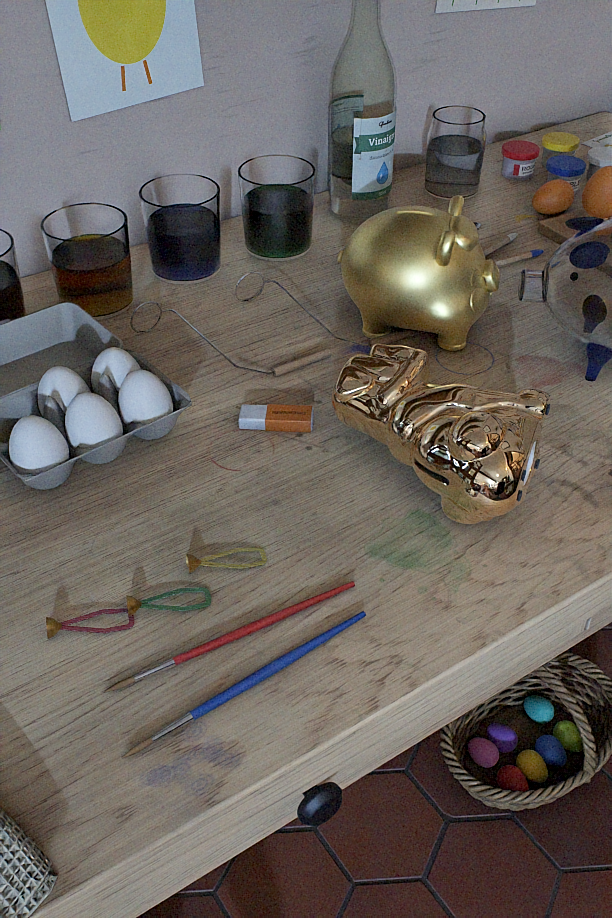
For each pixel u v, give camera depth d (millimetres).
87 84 906
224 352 866
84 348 866
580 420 785
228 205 1076
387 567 656
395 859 1262
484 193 1131
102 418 712
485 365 848
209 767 536
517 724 1415
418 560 661
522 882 1238
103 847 500
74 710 566
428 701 593
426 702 593
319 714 563
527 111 1265
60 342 876
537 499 710
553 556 664
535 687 1438
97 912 504
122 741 549
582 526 687
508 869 1251
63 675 586
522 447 651
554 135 1180
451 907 1213
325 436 770
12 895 467
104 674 586
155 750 545
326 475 732
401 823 1302
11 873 474
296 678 584
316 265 993
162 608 622
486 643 604
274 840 1283
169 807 517
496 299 938
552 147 1160
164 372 841
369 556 664
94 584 645
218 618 621
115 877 495
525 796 1235
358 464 742
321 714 563
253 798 533
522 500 691
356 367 727
